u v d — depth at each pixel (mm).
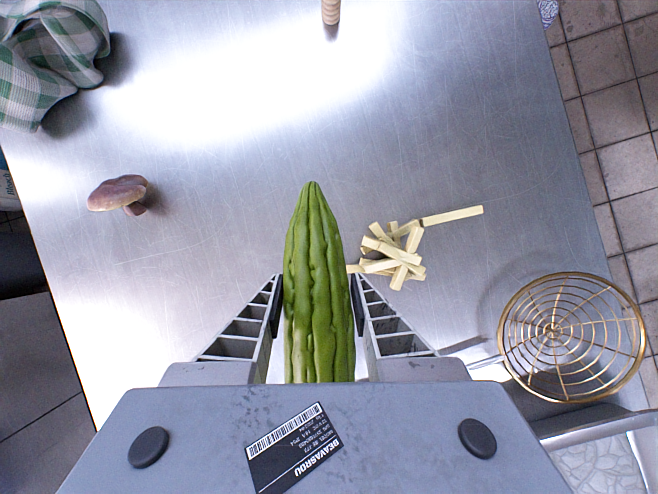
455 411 51
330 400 53
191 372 75
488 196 263
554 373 257
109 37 257
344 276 123
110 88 267
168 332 275
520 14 256
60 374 1037
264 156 266
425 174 263
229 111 265
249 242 270
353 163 265
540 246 263
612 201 1135
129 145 269
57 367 1034
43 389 971
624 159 1128
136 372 277
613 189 1134
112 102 268
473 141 261
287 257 124
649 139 1123
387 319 99
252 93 264
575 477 266
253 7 261
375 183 265
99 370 278
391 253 236
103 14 247
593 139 1128
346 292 123
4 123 245
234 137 266
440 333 269
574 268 263
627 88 1118
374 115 262
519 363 255
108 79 267
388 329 102
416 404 52
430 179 263
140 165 269
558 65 1121
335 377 111
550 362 267
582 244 262
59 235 274
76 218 273
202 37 263
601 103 1122
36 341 993
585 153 1131
